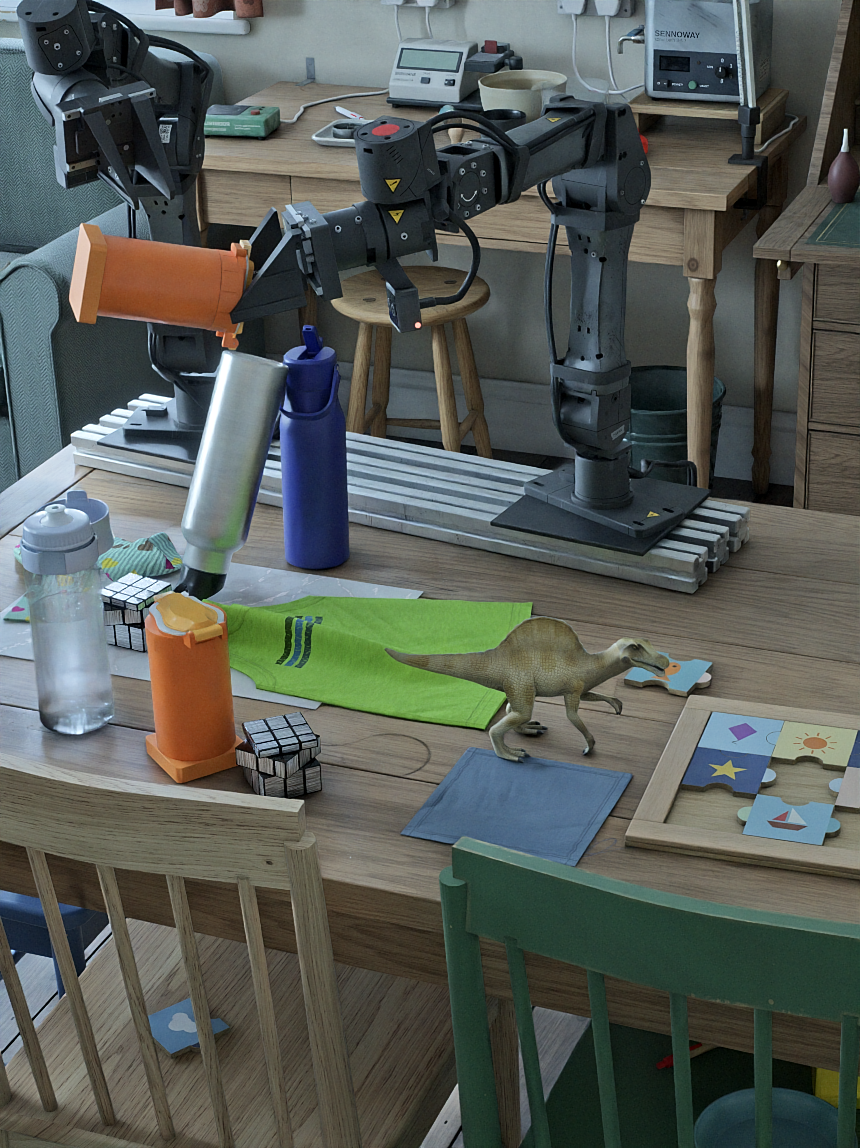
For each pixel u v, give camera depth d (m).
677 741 2.128
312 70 4.619
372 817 2.046
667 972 1.700
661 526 2.476
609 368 2.433
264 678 2.282
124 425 2.785
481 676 2.112
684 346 4.557
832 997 1.659
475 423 4.488
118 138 2.229
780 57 4.241
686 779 2.066
